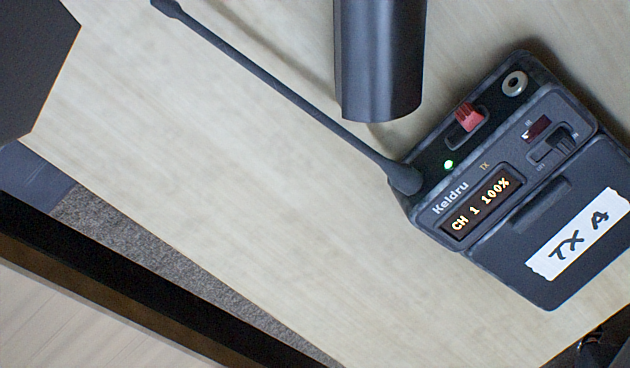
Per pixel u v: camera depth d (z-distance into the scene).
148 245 1.322
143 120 0.259
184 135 0.266
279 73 0.263
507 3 0.271
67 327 0.312
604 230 0.305
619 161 0.287
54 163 0.260
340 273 0.321
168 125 0.263
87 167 0.264
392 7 0.233
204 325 0.364
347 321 0.338
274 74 0.263
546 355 0.389
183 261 1.361
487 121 0.269
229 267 0.304
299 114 0.274
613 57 0.296
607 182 0.291
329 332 0.339
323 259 0.315
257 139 0.275
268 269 0.310
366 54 0.242
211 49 0.252
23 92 0.066
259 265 0.307
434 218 0.278
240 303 1.450
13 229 0.307
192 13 0.243
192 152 0.271
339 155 0.288
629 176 0.292
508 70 0.273
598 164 0.285
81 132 0.256
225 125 0.269
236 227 0.294
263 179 0.285
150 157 0.268
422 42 0.248
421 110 0.287
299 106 0.249
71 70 0.243
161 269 1.358
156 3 0.217
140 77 0.251
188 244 0.293
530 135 0.267
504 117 0.265
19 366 0.317
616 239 0.310
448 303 0.349
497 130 0.265
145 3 0.238
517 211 0.287
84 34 0.238
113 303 0.320
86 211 1.253
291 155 0.283
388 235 0.317
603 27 0.287
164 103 0.258
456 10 0.267
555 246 0.302
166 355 0.335
